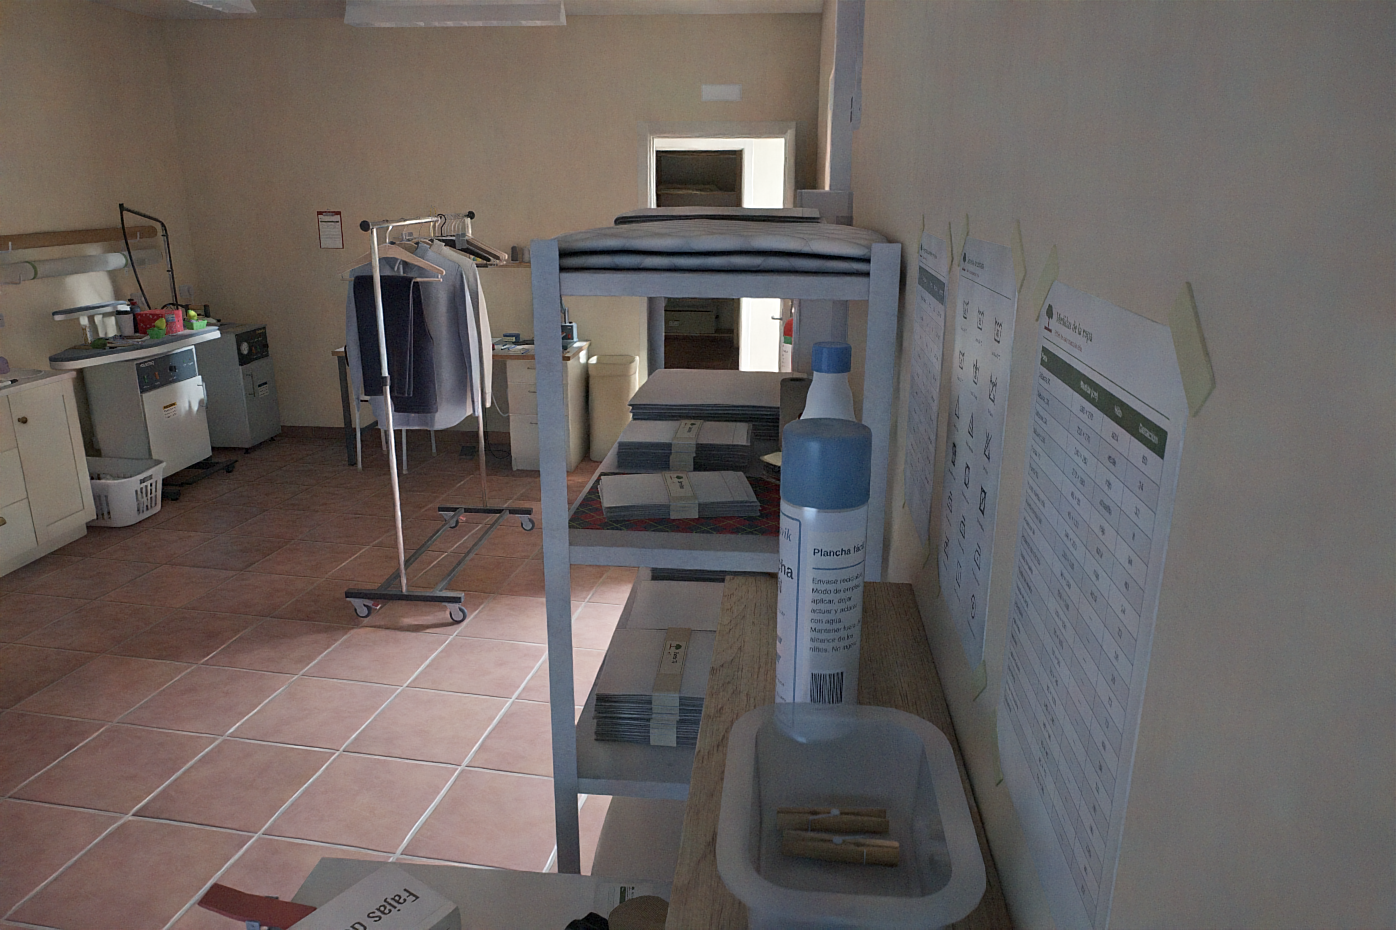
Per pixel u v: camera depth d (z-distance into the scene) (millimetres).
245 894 1238
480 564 4632
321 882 1300
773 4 5543
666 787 1387
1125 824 384
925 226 1015
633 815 1714
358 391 4061
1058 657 479
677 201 10842
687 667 1530
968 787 680
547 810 2824
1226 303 310
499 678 3572
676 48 5927
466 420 6732
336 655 3738
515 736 3199
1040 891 503
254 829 2735
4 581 4410
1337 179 249
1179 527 341
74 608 4136
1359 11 241
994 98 682
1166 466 351
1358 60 241
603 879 1308
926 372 965
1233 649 298
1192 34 343
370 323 3781
